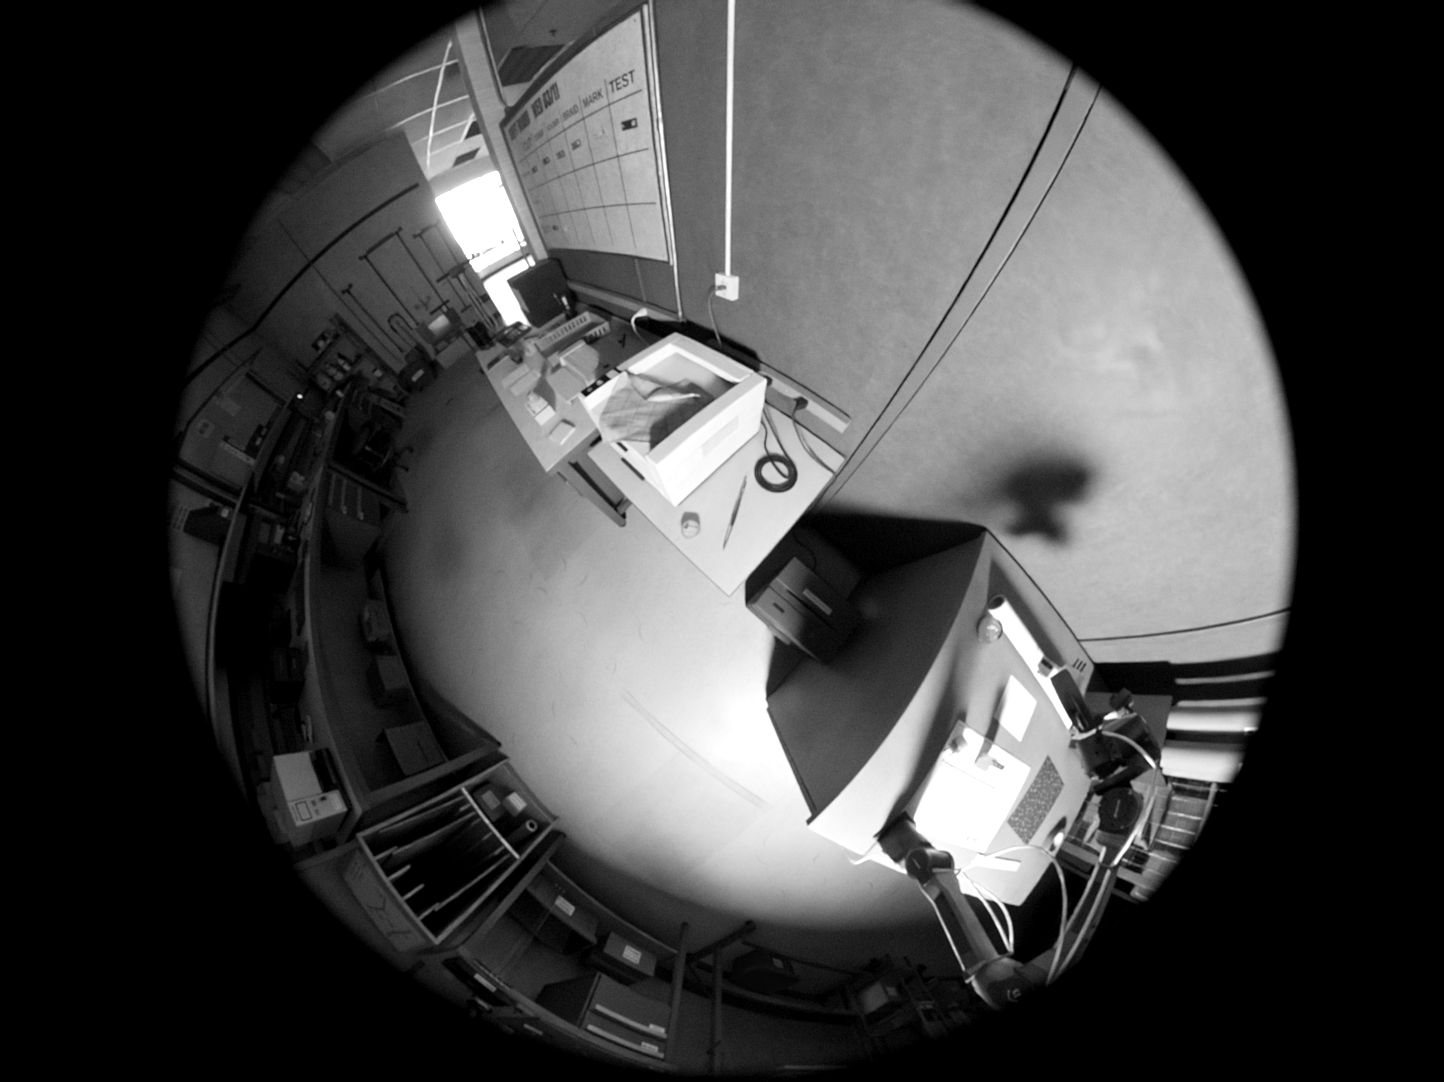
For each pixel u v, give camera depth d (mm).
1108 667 325
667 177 374
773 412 903
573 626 1245
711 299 703
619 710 1093
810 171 258
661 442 559
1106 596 303
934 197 187
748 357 790
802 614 882
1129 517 208
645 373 703
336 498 714
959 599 506
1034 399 297
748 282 574
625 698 1120
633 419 632
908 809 310
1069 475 305
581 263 923
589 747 997
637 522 1479
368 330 1206
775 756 1022
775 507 767
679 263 644
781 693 1056
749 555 713
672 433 568
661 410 643
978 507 557
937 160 135
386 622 947
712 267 595
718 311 729
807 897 615
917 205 215
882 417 619
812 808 364
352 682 555
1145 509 171
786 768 994
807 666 1076
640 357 676
